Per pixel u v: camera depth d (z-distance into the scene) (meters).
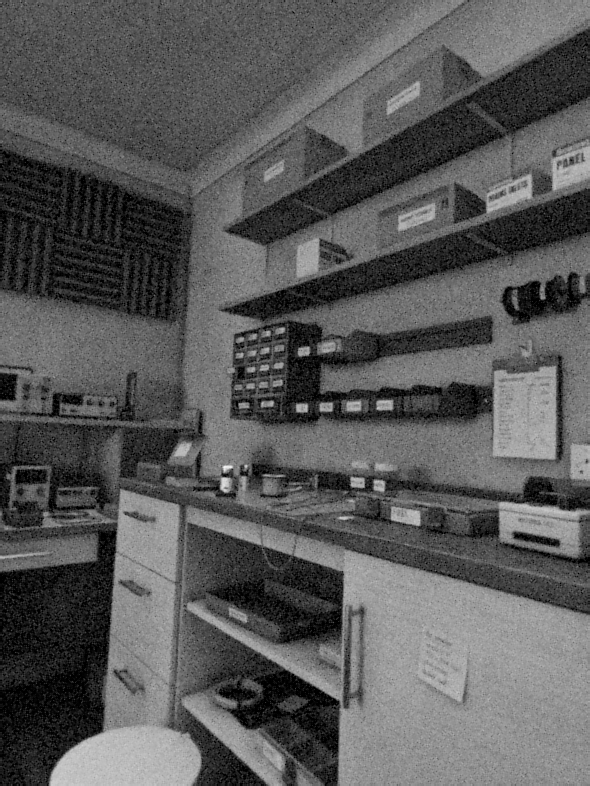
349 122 1.800
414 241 1.258
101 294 2.378
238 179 2.365
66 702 1.973
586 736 0.570
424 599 0.749
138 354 2.496
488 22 1.393
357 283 1.575
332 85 1.871
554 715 0.598
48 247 2.215
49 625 2.186
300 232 1.963
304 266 1.646
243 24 1.667
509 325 1.268
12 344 2.148
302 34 1.699
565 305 1.117
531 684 0.621
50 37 1.754
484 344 1.316
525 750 0.619
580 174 0.990
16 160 2.172
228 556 1.440
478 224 1.123
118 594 1.631
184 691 1.336
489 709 0.658
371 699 0.808
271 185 1.785
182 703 1.322
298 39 1.720
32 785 1.506
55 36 1.749
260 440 2.045
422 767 0.726
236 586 1.378
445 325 1.400
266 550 1.524
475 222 1.129
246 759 1.094
